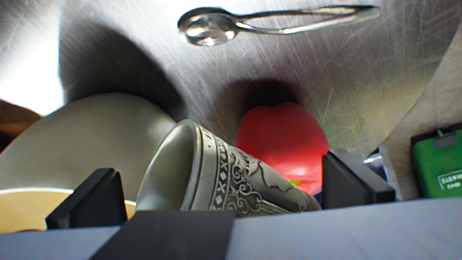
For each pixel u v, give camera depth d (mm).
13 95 277
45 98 281
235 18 228
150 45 243
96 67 257
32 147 184
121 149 190
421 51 247
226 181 95
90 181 98
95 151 182
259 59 254
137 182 179
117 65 256
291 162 243
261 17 227
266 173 109
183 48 246
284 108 267
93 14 222
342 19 217
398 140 1953
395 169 2189
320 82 272
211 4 219
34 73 259
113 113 216
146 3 217
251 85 274
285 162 243
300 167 243
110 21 227
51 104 286
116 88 274
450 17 224
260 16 227
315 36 239
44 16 221
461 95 1671
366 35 237
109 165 178
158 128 225
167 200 130
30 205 276
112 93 262
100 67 257
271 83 273
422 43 242
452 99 1693
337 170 97
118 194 109
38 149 181
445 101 1705
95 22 227
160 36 238
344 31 235
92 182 97
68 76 263
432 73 264
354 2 218
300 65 259
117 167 180
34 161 174
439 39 238
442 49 245
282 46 245
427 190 1722
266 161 244
